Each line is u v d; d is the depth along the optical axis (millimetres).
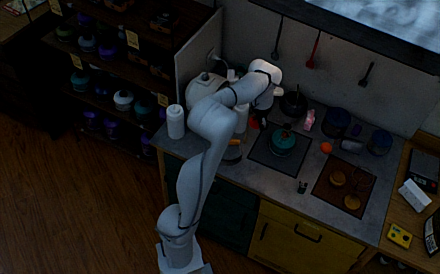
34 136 2526
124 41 1977
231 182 1647
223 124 921
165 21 1589
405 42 1041
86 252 2146
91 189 2371
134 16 1664
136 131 2517
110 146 2574
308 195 1643
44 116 2356
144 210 2346
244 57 1969
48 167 2412
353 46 1671
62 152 2490
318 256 1836
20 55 2009
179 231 1129
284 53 1849
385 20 1040
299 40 1761
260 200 1724
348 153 1814
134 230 2263
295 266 2025
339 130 1780
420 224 1647
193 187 1032
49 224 2204
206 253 2251
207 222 2074
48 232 2177
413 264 1536
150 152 2394
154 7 1722
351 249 1664
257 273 2230
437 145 1873
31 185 2325
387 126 1917
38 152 2462
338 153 1804
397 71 1672
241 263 2249
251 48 1908
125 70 1885
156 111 2203
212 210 1942
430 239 1549
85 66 2319
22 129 2543
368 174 1757
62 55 2290
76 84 2155
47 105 2342
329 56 1758
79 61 1909
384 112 1862
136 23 1639
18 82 2139
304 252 1865
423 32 1026
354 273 1853
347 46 1683
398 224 1630
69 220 2236
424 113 1773
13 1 2040
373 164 1799
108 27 1989
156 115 2187
